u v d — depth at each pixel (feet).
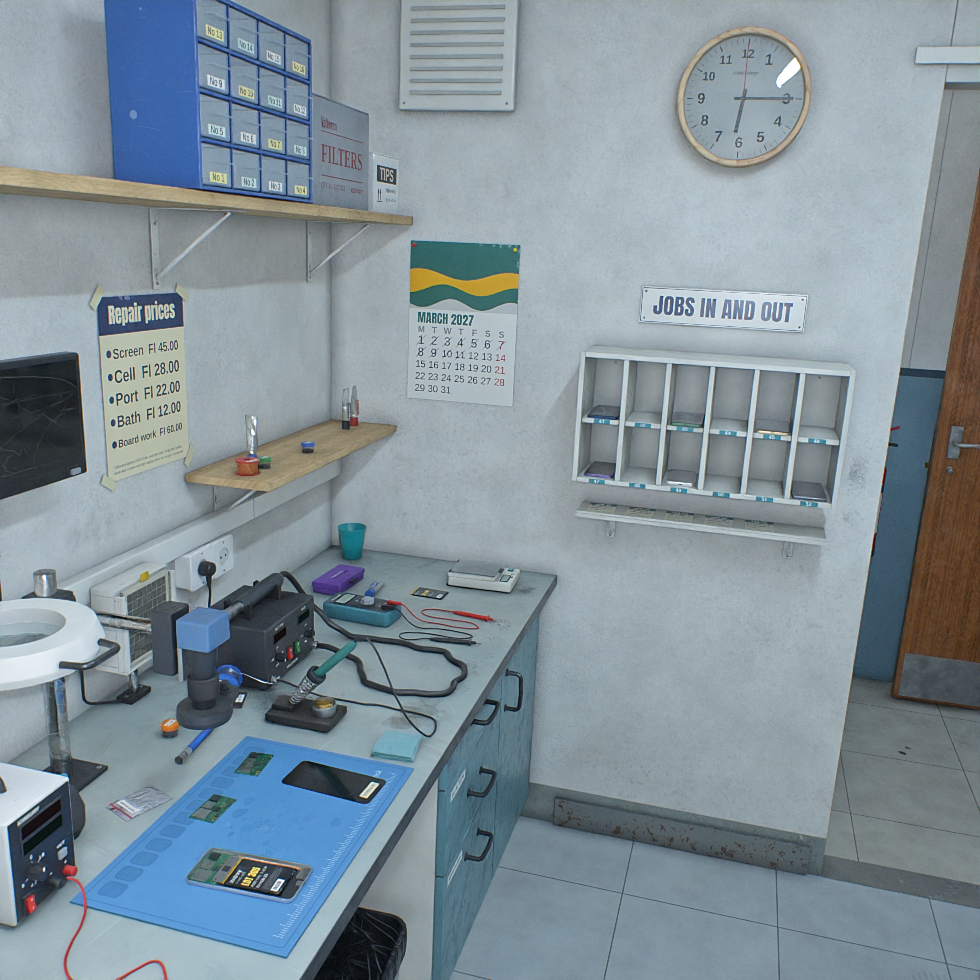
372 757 5.307
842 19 6.798
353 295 8.315
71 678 5.531
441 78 7.558
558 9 7.296
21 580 5.047
